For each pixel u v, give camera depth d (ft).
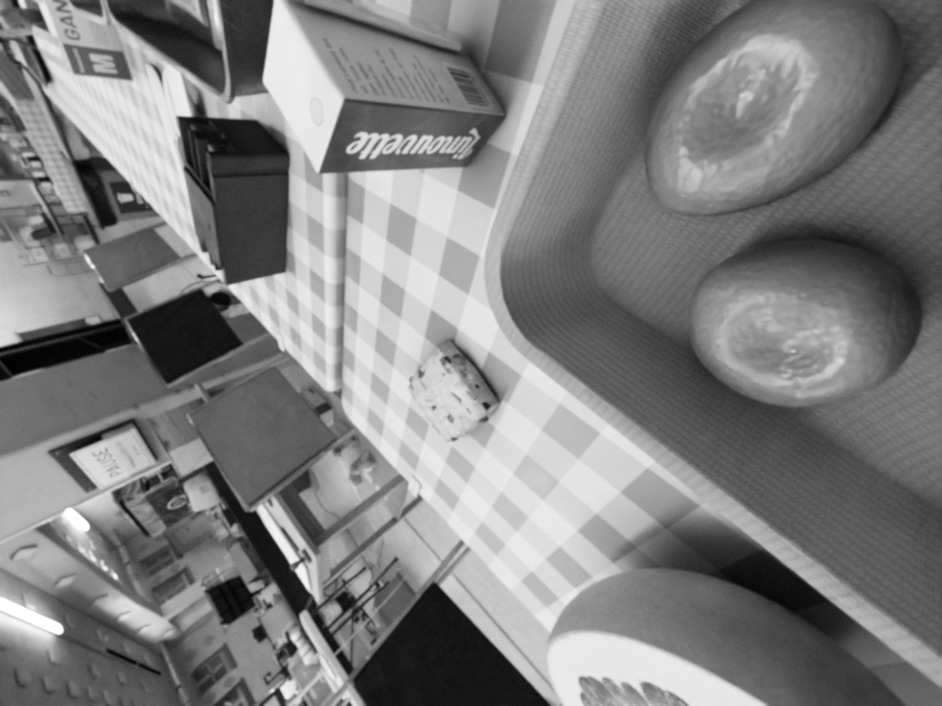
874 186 0.383
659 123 0.376
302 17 0.433
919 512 0.429
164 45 1.118
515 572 1.192
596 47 0.357
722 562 0.680
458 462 1.174
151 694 36.890
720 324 0.398
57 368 5.380
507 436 0.961
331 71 0.427
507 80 0.613
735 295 0.381
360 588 13.554
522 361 0.827
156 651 45.078
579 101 0.393
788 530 0.401
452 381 0.934
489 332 0.862
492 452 1.031
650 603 0.552
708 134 0.351
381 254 1.033
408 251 0.949
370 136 0.497
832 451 0.469
